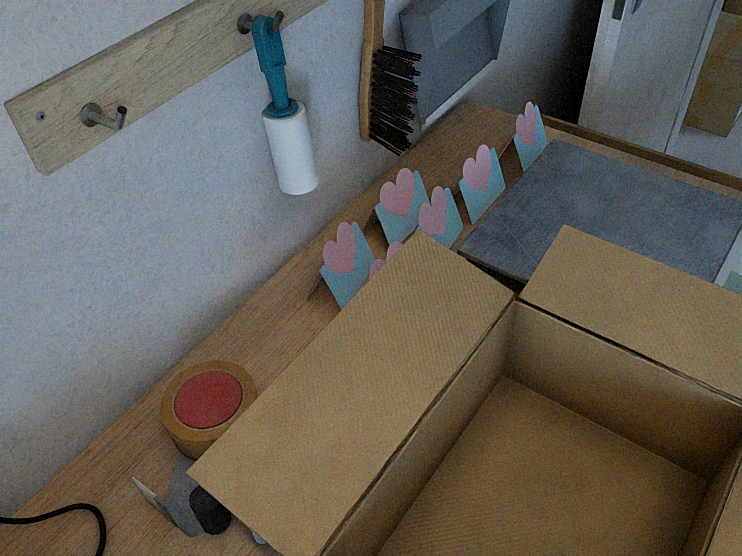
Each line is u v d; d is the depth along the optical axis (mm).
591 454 738
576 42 1674
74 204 648
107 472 754
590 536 677
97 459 765
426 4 946
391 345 651
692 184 1049
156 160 710
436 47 944
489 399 791
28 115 556
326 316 896
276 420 590
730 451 651
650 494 705
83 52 591
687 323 663
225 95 754
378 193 1065
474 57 1120
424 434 637
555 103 1734
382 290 686
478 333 676
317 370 623
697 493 703
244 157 823
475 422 771
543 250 897
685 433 686
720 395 627
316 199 994
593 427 761
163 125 698
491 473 728
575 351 708
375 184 1081
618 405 721
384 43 974
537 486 716
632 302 685
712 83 2478
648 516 689
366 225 983
